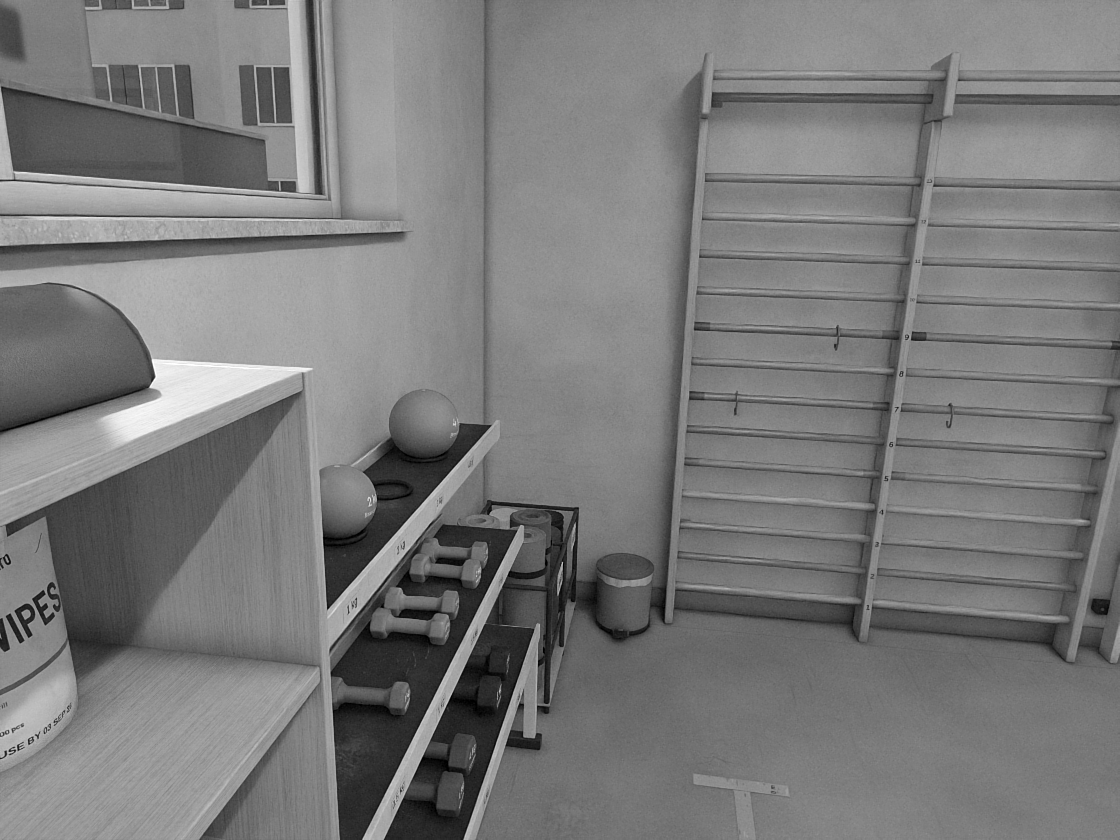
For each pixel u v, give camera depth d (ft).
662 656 10.419
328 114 6.972
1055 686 9.987
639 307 10.708
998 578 10.554
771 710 9.327
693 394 10.472
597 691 9.605
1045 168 9.570
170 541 2.814
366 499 4.807
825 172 9.938
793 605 11.447
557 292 10.818
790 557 11.307
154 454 1.842
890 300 9.815
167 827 2.092
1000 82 9.406
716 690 9.695
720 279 10.459
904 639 11.025
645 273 10.580
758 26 9.627
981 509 10.737
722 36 9.713
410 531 5.112
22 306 1.975
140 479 2.766
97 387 2.046
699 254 10.000
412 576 6.737
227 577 2.818
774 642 10.848
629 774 8.180
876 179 9.479
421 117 7.812
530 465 11.524
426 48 7.831
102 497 2.808
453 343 9.521
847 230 10.075
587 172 10.356
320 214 6.937
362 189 7.292
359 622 5.953
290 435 2.637
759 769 8.311
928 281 10.091
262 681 2.753
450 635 5.947
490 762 6.132
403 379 7.768
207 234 4.145
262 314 4.980
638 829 7.444
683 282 10.538
